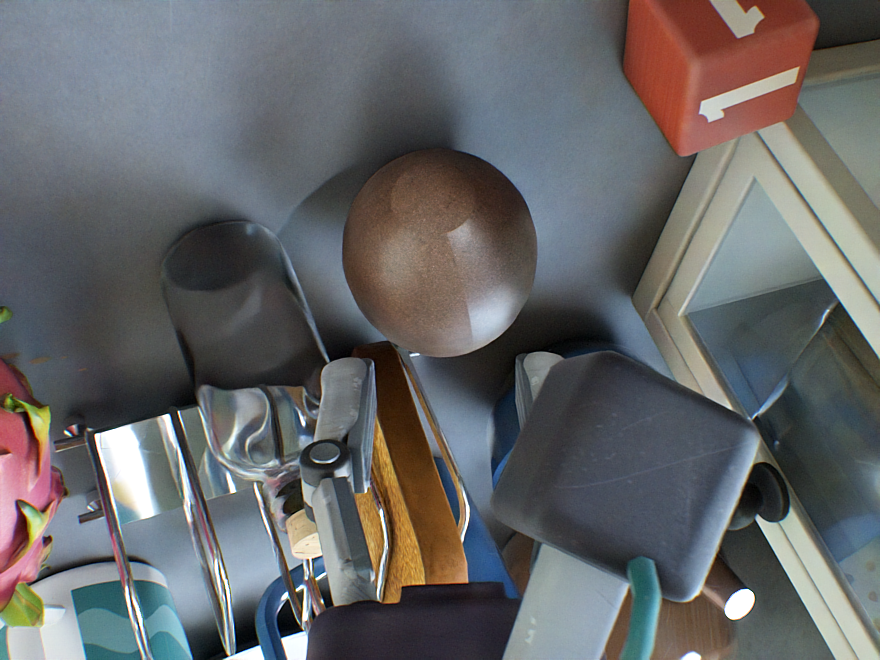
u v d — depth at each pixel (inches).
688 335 17.49
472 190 12.49
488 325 13.08
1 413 11.79
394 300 12.71
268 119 12.46
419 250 12.34
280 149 12.91
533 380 11.20
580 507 5.22
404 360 16.25
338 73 12.31
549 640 6.04
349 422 10.67
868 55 15.40
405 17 12.04
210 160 12.62
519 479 5.59
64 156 11.76
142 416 16.16
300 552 12.05
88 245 12.95
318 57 12.02
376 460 15.40
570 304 18.33
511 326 18.16
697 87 12.30
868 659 15.09
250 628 24.17
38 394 14.81
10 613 14.09
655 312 18.30
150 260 13.56
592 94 14.28
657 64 12.89
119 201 12.58
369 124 13.14
